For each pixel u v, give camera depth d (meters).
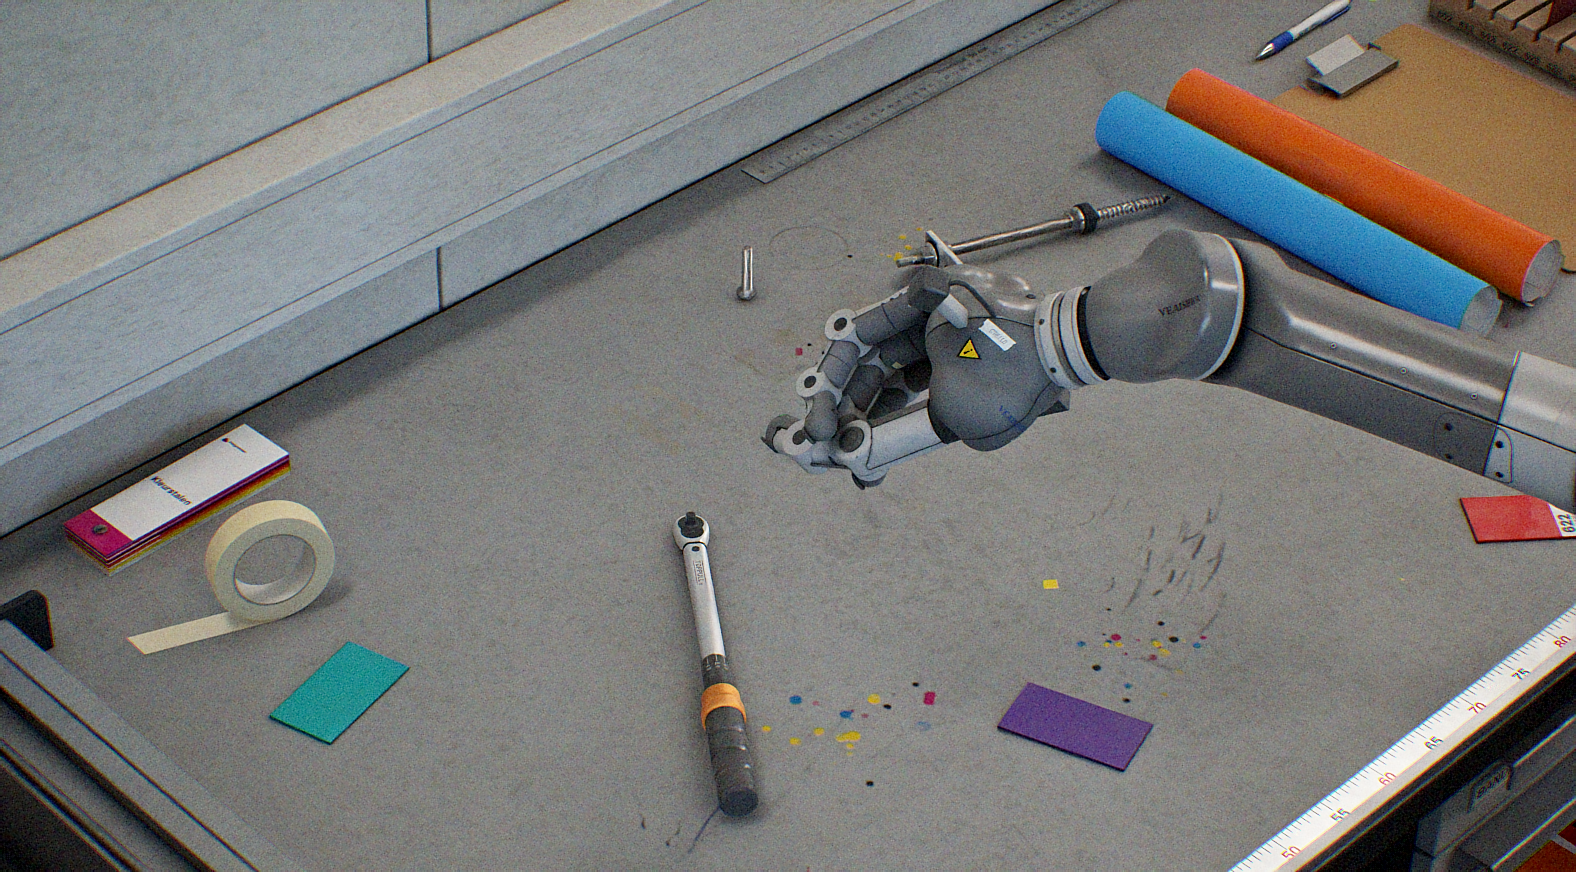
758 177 2.767
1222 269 1.993
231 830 2.080
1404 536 2.413
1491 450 1.903
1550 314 2.641
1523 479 1.900
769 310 2.618
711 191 2.750
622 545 2.386
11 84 2.206
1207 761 2.220
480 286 2.638
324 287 2.428
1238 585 2.366
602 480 2.444
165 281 2.311
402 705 2.246
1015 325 2.062
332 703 2.242
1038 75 2.908
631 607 2.332
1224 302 1.988
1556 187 2.784
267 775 2.188
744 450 2.476
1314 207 2.662
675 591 2.347
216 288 2.350
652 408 2.515
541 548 2.381
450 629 2.309
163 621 2.308
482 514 2.410
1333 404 1.962
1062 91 2.888
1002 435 2.077
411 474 2.445
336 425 2.490
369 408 2.507
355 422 2.493
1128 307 2.023
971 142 2.819
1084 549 2.394
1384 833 2.187
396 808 2.167
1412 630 2.330
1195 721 2.251
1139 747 2.230
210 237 2.323
